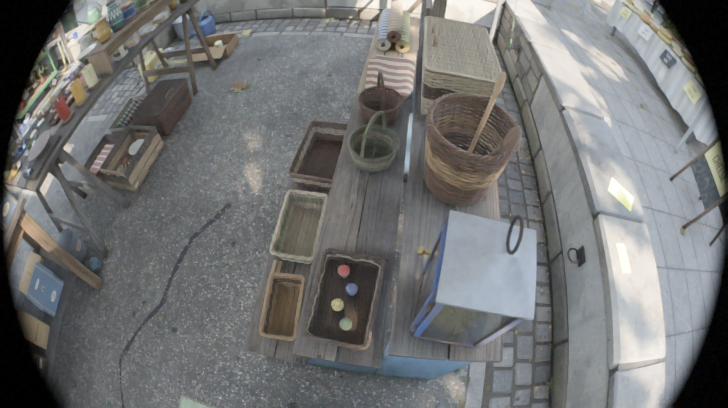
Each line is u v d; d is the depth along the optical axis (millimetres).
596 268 1104
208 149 1927
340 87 2251
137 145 1851
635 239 1064
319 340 817
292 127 2023
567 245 1392
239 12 2892
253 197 1736
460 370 1283
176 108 2009
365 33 2743
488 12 2580
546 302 1444
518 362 1295
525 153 1971
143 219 1642
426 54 838
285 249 1284
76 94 1043
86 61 1375
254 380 1237
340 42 2625
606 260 1032
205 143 1956
